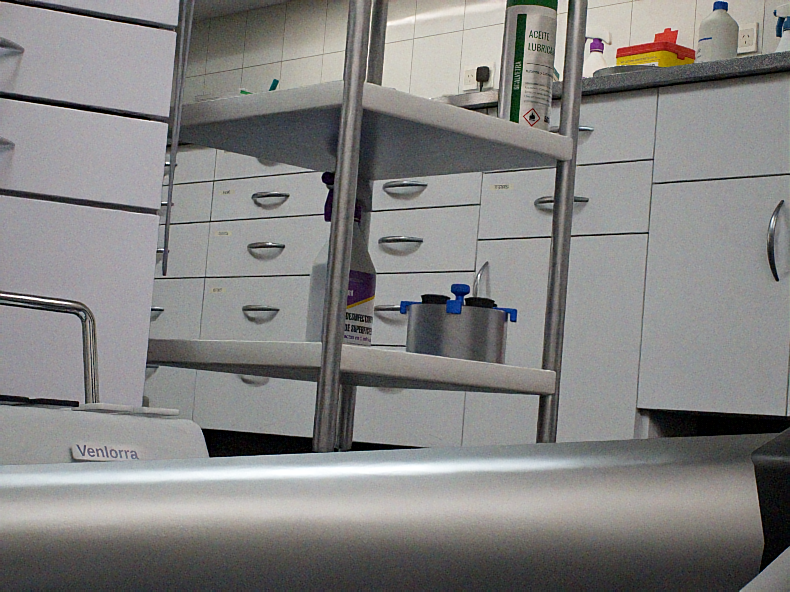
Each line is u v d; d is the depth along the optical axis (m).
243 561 0.325
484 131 1.965
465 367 1.942
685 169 3.316
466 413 3.681
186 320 4.483
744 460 0.322
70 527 0.330
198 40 5.587
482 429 3.640
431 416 3.760
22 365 1.790
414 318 2.046
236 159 4.402
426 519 0.323
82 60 1.830
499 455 0.331
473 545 0.320
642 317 3.356
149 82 1.859
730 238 3.218
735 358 3.178
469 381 1.947
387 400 3.871
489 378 1.969
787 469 0.308
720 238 3.235
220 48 5.490
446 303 2.044
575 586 0.319
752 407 3.137
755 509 0.316
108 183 1.836
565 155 2.063
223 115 1.991
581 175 3.514
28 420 0.984
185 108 2.051
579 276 3.486
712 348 3.219
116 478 0.335
